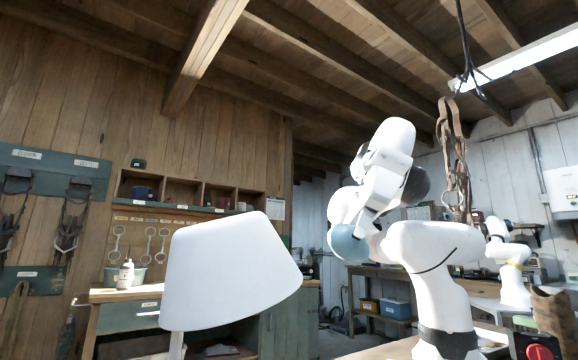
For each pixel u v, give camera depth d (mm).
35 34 1824
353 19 1721
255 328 1866
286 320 1936
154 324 1466
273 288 306
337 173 4590
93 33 1726
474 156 2954
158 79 2251
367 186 479
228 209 2169
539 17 1668
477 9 1625
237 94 2282
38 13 1577
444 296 594
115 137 1977
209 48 1437
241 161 2552
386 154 461
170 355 313
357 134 3137
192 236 317
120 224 1869
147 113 2142
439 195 3193
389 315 3132
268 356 1803
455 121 1115
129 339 1708
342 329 3570
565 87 2357
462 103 2657
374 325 3601
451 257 628
